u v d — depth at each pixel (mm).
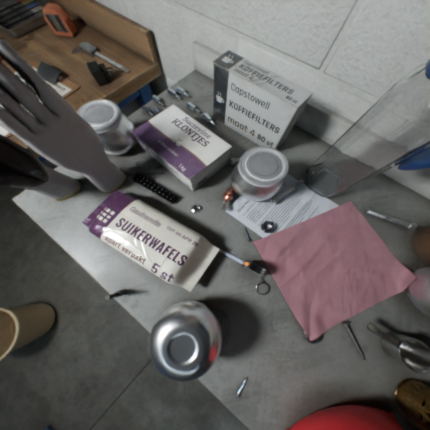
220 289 309
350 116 353
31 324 920
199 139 339
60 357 1024
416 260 325
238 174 308
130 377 996
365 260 323
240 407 260
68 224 343
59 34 589
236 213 351
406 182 362
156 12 440
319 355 280
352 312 297
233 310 299
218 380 269
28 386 982
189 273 287
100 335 1058
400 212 353
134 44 542
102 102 330
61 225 343
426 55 239
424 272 283
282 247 329
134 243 277
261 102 310
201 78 466
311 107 363
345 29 267
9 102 181
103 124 314
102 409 953
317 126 387
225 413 950
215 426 933
